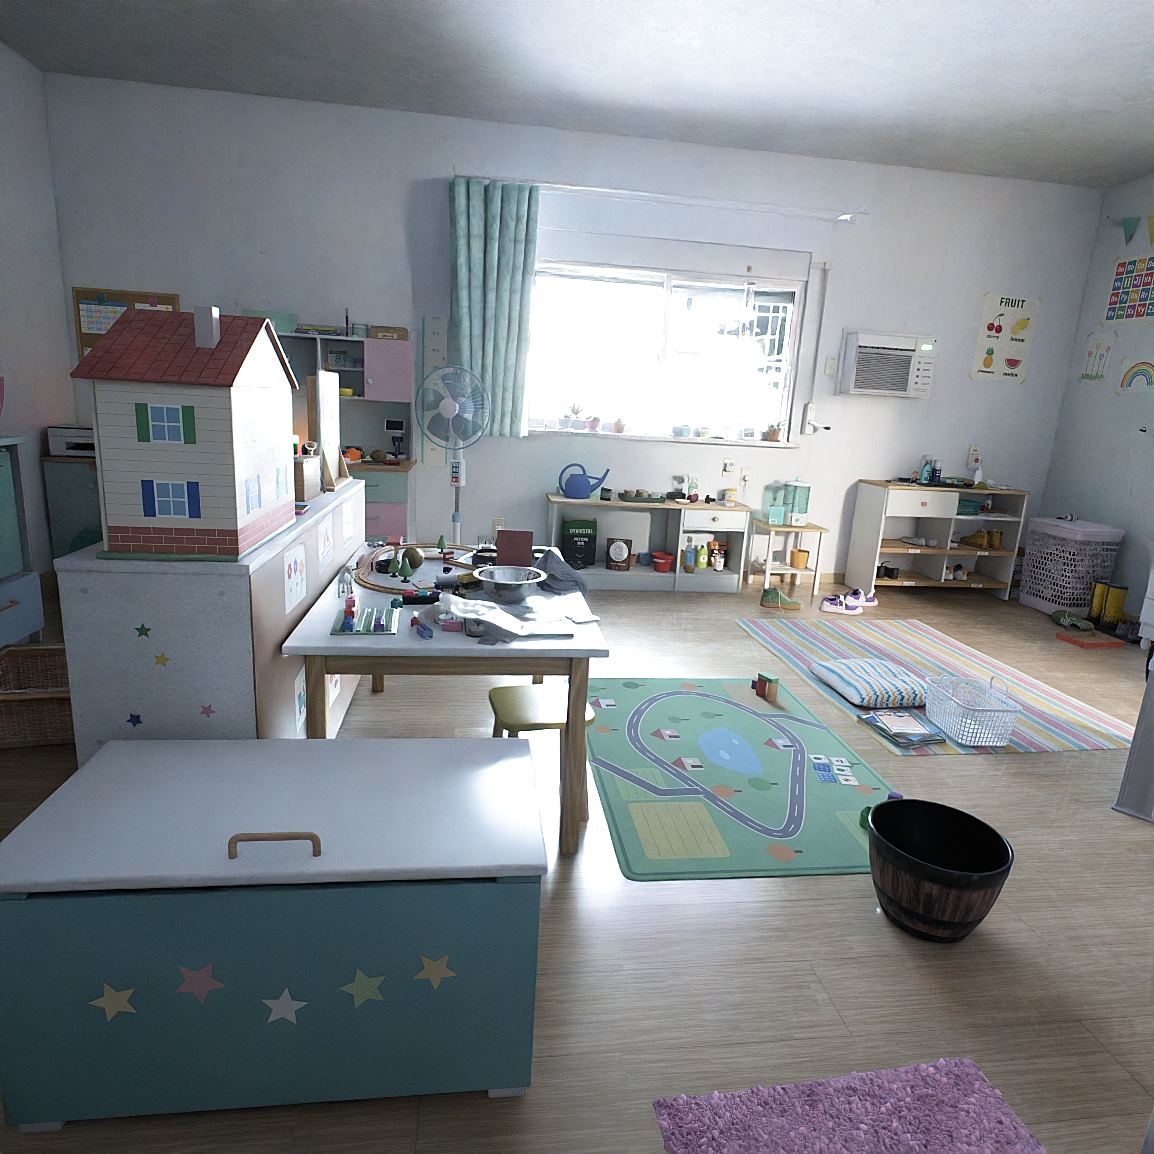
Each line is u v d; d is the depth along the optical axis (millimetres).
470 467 4647
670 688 3049
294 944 1100
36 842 1092
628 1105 1231
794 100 3692
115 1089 1118
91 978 1069
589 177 4339
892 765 2493
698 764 2413
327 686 1739
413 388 4260
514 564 2235
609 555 4630
